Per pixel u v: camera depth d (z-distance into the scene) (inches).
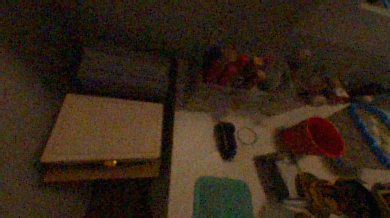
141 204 36.71
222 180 14.59
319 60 21.00
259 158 17.04
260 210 14.84
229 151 14.76
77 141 11.35
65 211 22.66
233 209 13.92
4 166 11.49
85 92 16.24
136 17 15.37
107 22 16.01
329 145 17.21
